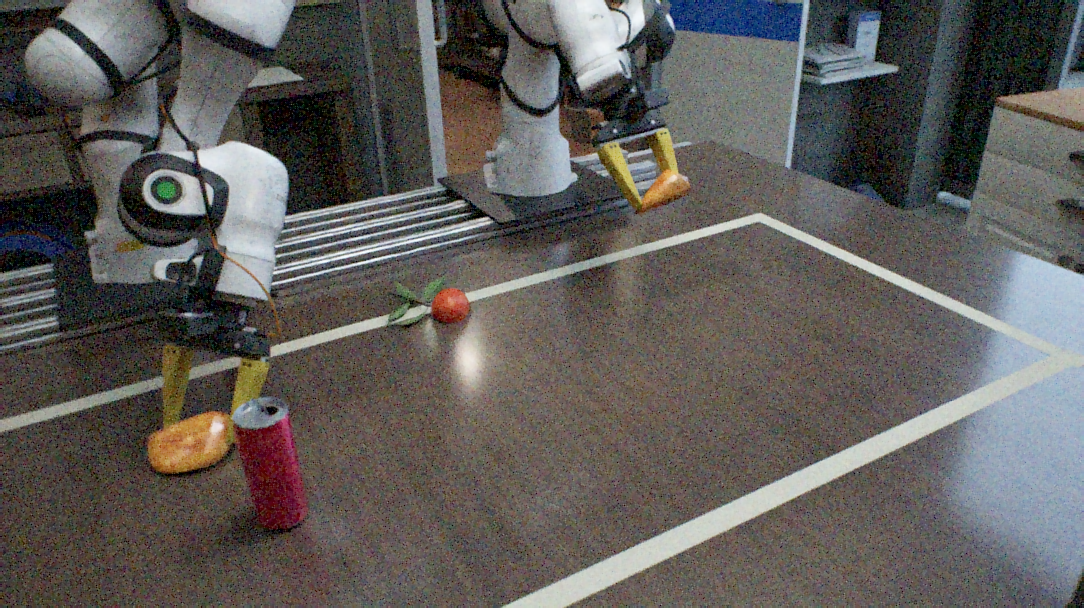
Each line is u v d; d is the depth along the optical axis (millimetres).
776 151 2883
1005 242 2346
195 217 909
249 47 950
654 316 1228
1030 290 1274
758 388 1052
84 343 1196
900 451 933
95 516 869
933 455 925
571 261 1409
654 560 794
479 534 832
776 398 1032
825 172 3802
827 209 1593
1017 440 946
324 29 2476
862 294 1275
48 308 1277
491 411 1021
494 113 5333
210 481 915
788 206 1612
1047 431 959
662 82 3065
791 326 1192
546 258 1422
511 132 1556
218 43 934
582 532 831
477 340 1177
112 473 931
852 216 1559
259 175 951
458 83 6123
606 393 1050
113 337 1210
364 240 1498
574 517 850
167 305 1265
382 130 2613
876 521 835
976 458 919
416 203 1642
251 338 949
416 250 1438
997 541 806
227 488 904
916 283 1304
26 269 1358
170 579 788
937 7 3287
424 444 965
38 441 988
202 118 1022
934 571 774
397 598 760
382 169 2741
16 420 1028
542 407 1026
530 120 1533
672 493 879
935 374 1072
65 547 829
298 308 1278
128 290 1265
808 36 3417
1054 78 3186
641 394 1047
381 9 2299
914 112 3502
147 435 994
